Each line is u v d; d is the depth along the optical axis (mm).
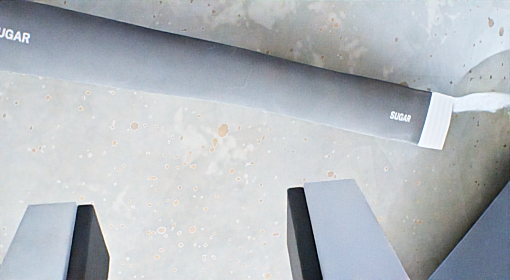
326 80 109
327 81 109
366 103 114
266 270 121
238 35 105
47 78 92
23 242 64
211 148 108
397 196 133
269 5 106
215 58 97
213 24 102
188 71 95
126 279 107
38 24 83
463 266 132
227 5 103
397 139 123
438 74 130
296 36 110
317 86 108
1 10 80
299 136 117
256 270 120
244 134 111
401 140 124
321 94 108
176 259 111
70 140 96
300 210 67
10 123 91
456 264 134
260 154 113
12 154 92
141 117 101
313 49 113
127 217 104
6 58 82
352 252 61
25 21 82
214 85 98
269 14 107
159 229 108
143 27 92
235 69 99
